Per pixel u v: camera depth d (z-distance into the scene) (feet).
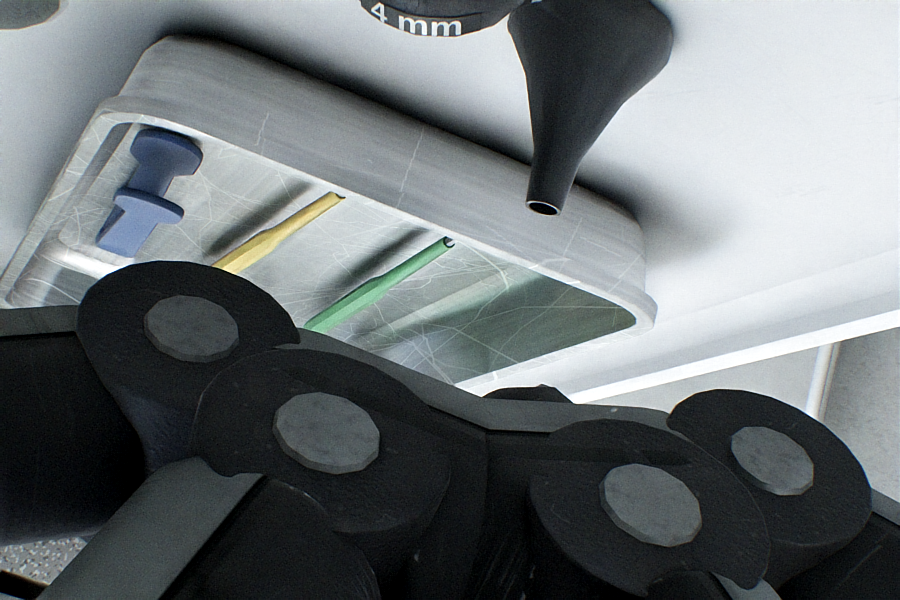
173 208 1.251
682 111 0.990
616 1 0.859
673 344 1.415
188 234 1.553
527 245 1.092
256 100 1.057
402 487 0.341
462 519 0.347
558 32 0.869
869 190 1.024
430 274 1.456
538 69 0.882
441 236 1.343
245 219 1.453
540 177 0.873
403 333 1.656
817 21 0.840
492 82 1.027
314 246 1.474
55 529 0.357
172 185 1.417
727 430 0.389
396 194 1.065
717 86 0.944
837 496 0.380
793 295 1.236
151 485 0.331
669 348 1.422
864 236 1.098
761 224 1.130
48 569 3.747
